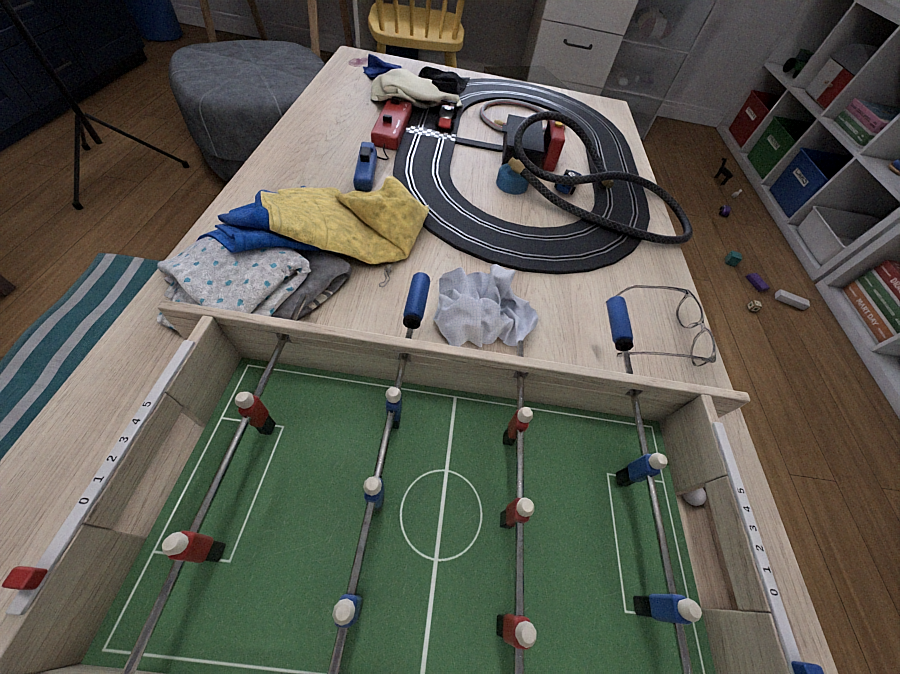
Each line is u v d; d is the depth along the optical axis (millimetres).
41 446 393
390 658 310
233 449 329
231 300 459
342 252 551
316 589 330
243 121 1287
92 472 386
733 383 1266
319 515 364
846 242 1802
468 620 332
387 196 696
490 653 321
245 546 341
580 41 1740
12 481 372
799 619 394
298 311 423
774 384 1287
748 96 2285
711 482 373
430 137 844
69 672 263
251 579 328
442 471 403
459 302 522
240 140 1327
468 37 2246
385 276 583
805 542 991
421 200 707
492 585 349
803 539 994
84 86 1709
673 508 413
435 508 381
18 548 343
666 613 305
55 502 367
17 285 1119
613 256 687
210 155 1404
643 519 402
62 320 1064
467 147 856
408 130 848
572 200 789
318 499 372
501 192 771
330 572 339
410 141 823
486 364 404
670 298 654
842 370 1368
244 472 377
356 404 434
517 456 360
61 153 1484
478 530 375
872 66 1571
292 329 387
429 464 406
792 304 1533
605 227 729
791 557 429
